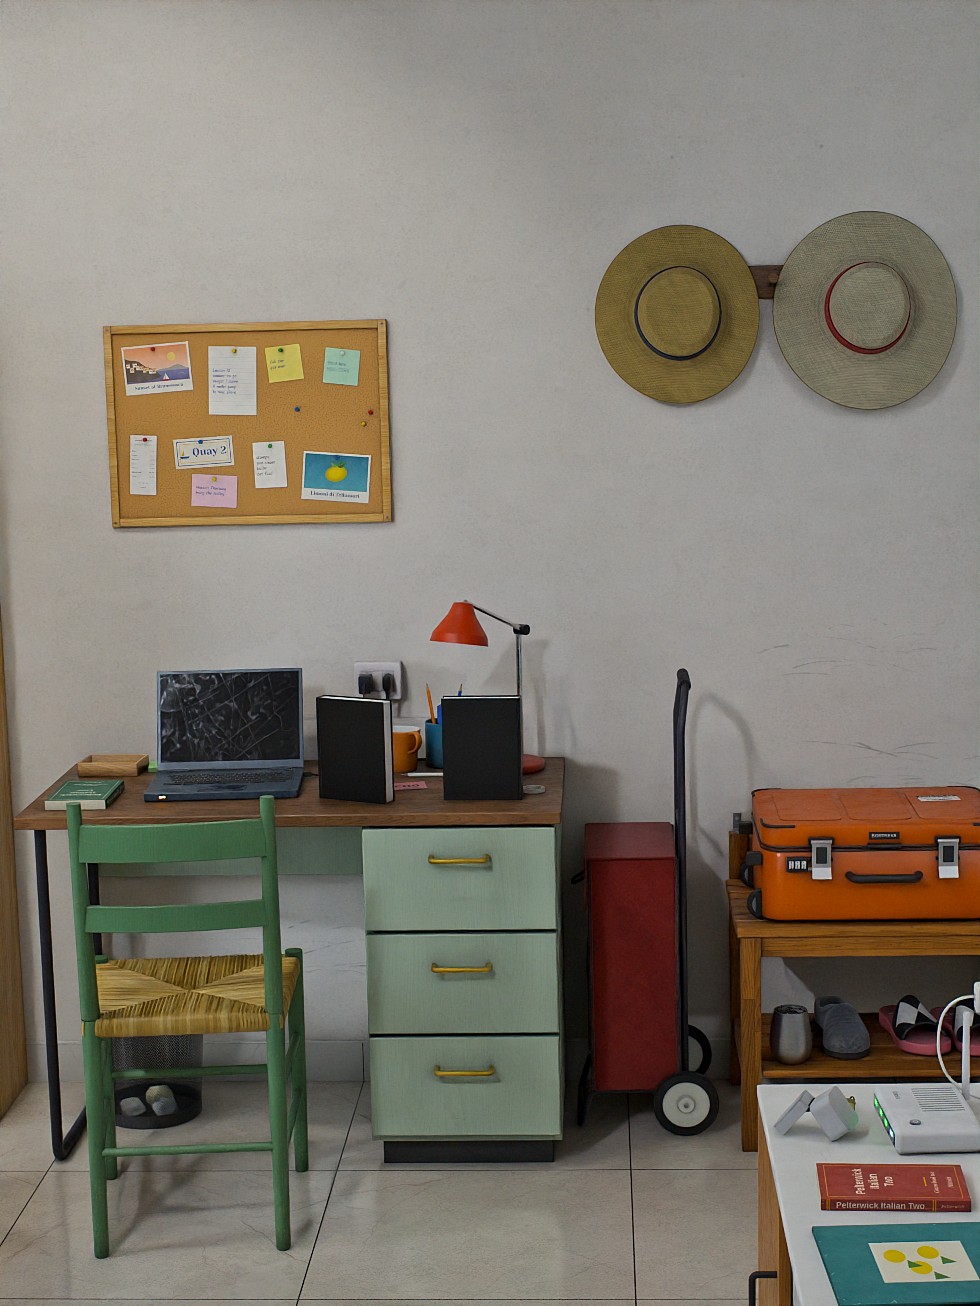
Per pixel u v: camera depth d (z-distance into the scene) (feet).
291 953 14.733
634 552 16.066
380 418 15.981
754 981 14.962
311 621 16.259
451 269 15.825
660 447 15.943
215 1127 15.844
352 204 15.791
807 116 15.544
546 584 16.133
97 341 16.027
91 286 15.970
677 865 15.203
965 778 16.196
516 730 14.806
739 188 15.641
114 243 15.915
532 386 15.922
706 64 15.524
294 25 15.623
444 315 15.877
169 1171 15.048
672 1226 13.957
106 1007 13.768
